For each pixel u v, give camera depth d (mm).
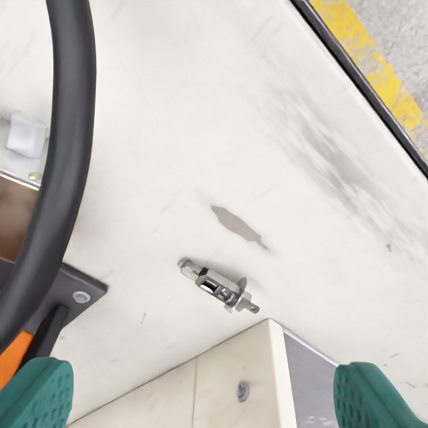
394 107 1040
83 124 87
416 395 279
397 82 994
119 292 206
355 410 82
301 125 137
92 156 148
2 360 171
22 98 133
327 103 131
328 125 137
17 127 123
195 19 115
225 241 178
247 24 115
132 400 277
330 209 163
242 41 118
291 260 185
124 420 269
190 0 111
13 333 90
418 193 156
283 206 162
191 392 230
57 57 84
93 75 88
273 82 127
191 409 220
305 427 316
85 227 174
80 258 189
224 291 184
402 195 157
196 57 122
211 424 200
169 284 200
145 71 126
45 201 85
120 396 296
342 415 92
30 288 86
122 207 165
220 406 203
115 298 210
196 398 223
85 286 194
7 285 87
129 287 203
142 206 165
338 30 915
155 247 182
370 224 168
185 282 199
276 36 117
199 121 137
